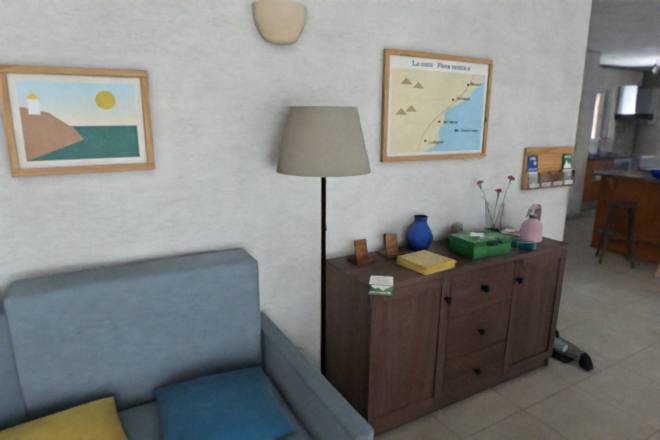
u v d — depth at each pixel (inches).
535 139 109.19
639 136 340.27
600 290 151.91
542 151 110.59
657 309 136.25
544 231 118.94
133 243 67.51
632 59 271.39
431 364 83.52
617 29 184.31
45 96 57.54
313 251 83.88
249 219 76.14
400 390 80.79
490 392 94.71
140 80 62.77
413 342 79.81
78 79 59.00
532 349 99.71
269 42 71.36
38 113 57.55
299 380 60.53
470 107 95.33
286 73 73.96
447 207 98.91
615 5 146.14
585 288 153.76
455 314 83.44
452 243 90.50
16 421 56.40
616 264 179.66
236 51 69.16
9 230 59.11
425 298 78.96
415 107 88.00
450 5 87.80
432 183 95.20
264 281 80.05
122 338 60.96
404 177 91.04
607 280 161.50
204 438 51.61
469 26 91.33
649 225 181.42
